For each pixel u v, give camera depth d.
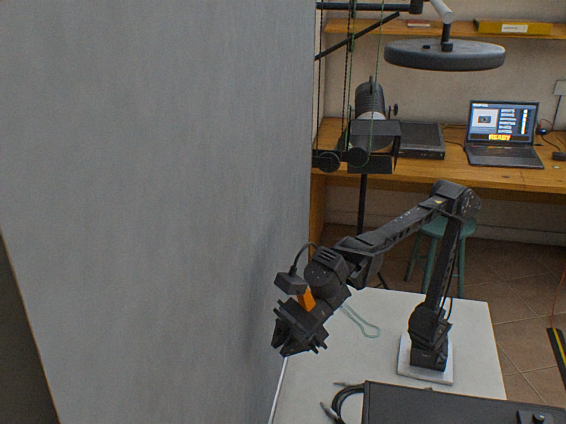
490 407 1.030
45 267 0.367
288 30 1.134
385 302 1.834
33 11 0.331
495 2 2.769
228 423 0.936
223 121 0.736
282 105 1.147
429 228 2.676
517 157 2.678
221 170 0.748
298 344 0.959
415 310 1.490
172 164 0.570
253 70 0.873
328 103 3.196
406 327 1.731
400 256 3.261
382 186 3.340
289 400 1.487
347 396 1.495
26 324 0.593
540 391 2.395
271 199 1.125
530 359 2.555
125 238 0.479
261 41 0.909
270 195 1.111
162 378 0.603
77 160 0.392
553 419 0.989
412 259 2.957
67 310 0.399
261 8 0.888
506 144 2.792
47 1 0.343
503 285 3.024
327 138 2.947
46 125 0.353
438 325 1.453
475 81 2.976
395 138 2.019
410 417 1.010
